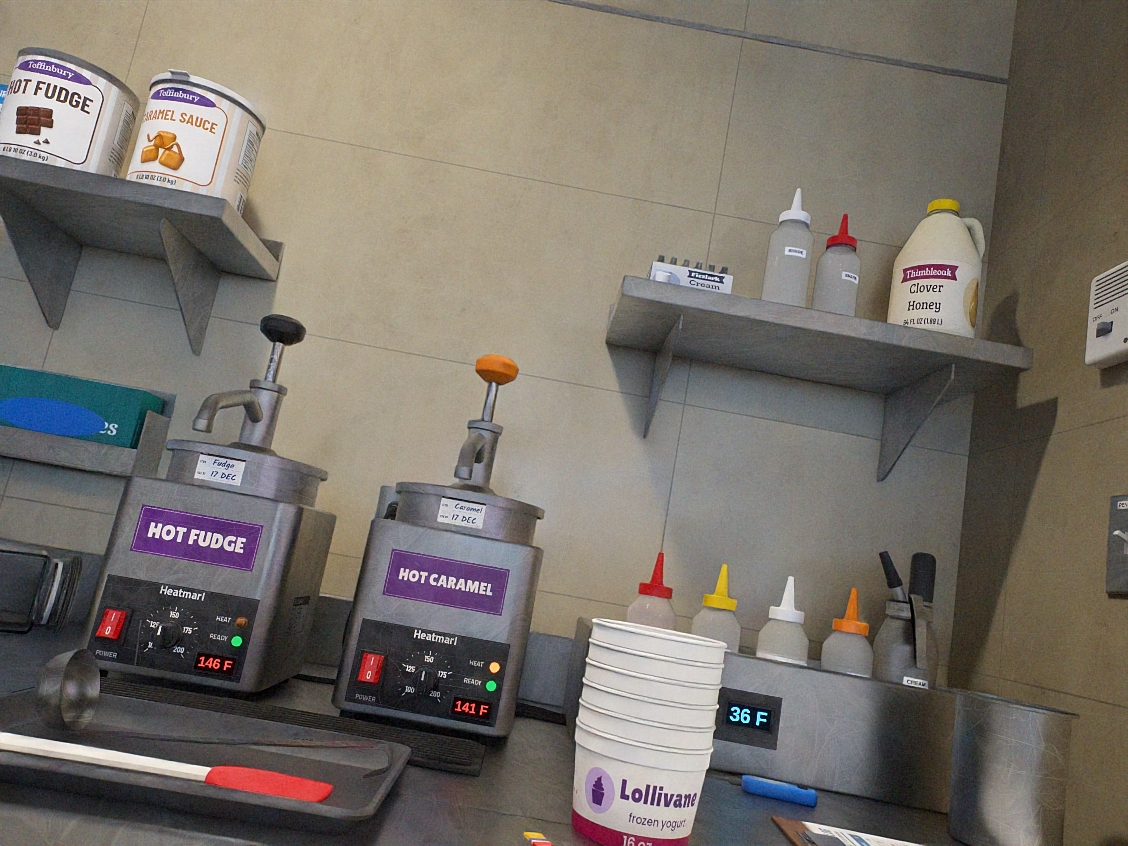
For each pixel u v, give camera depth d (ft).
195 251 4.052
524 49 4.674
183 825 1.679
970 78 4.757
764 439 4.359
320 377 4.313
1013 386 4.086
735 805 2.686
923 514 4.328
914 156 4.665
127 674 3.025
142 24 4.597
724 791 2.858
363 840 1.765
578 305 4.439
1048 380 3.809
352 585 4.145
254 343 4.329
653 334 4.109
